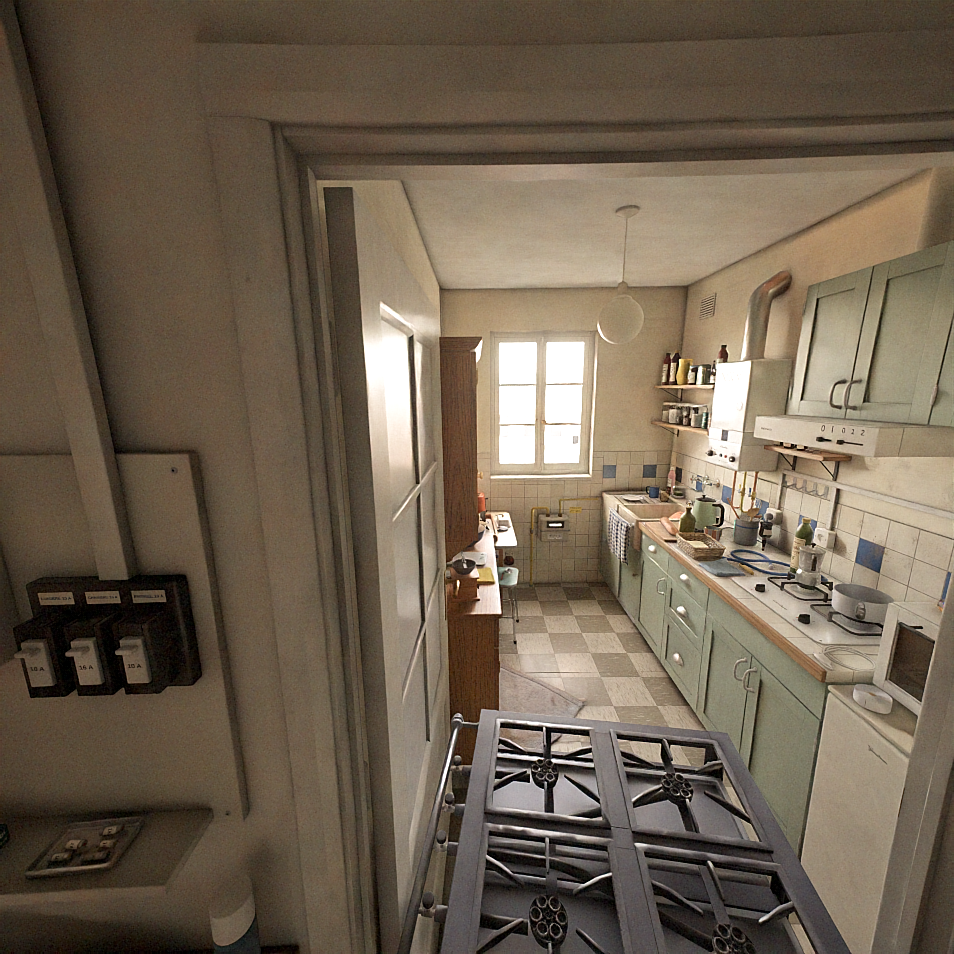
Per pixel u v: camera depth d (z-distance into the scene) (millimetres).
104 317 507
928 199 1512
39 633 512
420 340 1175
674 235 2318
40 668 518
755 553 2383
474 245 2424
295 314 506
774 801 1713
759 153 506
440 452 1535
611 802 1078
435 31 450
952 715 687
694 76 446
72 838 600
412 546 1084
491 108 453
